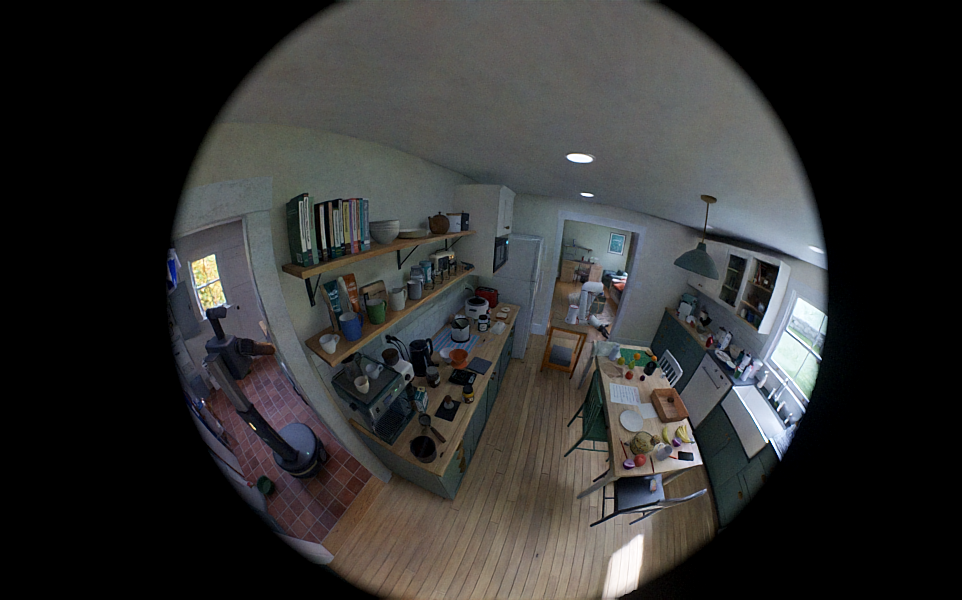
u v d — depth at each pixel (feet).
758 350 2.898
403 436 2.538
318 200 1.751
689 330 6.201
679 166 1.782
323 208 1.451
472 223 5.327
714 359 4.217
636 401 3.861
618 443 2.866
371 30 0.318
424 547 1.742
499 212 5.122
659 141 1.419
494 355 4.914
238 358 1.535
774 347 2.153
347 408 2.295
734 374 3.131
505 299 8.142
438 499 3.127
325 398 2.052
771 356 2.206
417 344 3.909
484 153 3.294
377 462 3.018
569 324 7.603
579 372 8.293
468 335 5.412
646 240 7.995
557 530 2.348
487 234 5.321
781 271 1.898
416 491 3.214
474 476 3.938
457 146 2.896
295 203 1.173
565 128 1.875
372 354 3.184
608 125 1.523
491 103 1.488
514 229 9.767
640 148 1.797
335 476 2.750
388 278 3.458
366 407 1.929
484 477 3.934
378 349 3.342
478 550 1.883
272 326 1.328
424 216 4.181
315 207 1.421
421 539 1.939
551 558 1.591
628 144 1.817
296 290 1.692
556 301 16.015
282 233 1.376
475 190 4.984
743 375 2.852
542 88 1.139
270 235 1.197
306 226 1.314
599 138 1.919
